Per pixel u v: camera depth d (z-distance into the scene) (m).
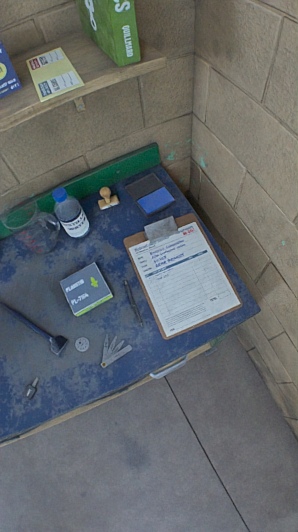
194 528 1.149
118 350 0.723
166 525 1.165
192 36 0.615
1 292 0.812
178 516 1.182
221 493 1.216
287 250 0.731
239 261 1.071
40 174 0.787
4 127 0.392
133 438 1.367
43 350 0.734
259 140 0.622
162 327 0.736
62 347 0.726
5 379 0.707
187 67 0.694
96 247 0.848
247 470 1.252
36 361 0.723
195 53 0.658
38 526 1.178
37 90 0.400
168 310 0.752
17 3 0.394
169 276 0.790
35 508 1.222
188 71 0.707
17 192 0.793
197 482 1.250
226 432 1.344
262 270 0.928
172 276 0.789
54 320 0.767
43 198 0.838
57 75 0.413
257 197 0.753
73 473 1.302
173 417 1.399
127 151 0.873
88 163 0.843
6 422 0.659
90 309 0.768
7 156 0.677
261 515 1.144
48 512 1.213
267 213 0.743
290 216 0.653
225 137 0.750
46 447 1.364
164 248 0.826
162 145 0.920
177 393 1.448
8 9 0.395
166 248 0.825
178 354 0.708
